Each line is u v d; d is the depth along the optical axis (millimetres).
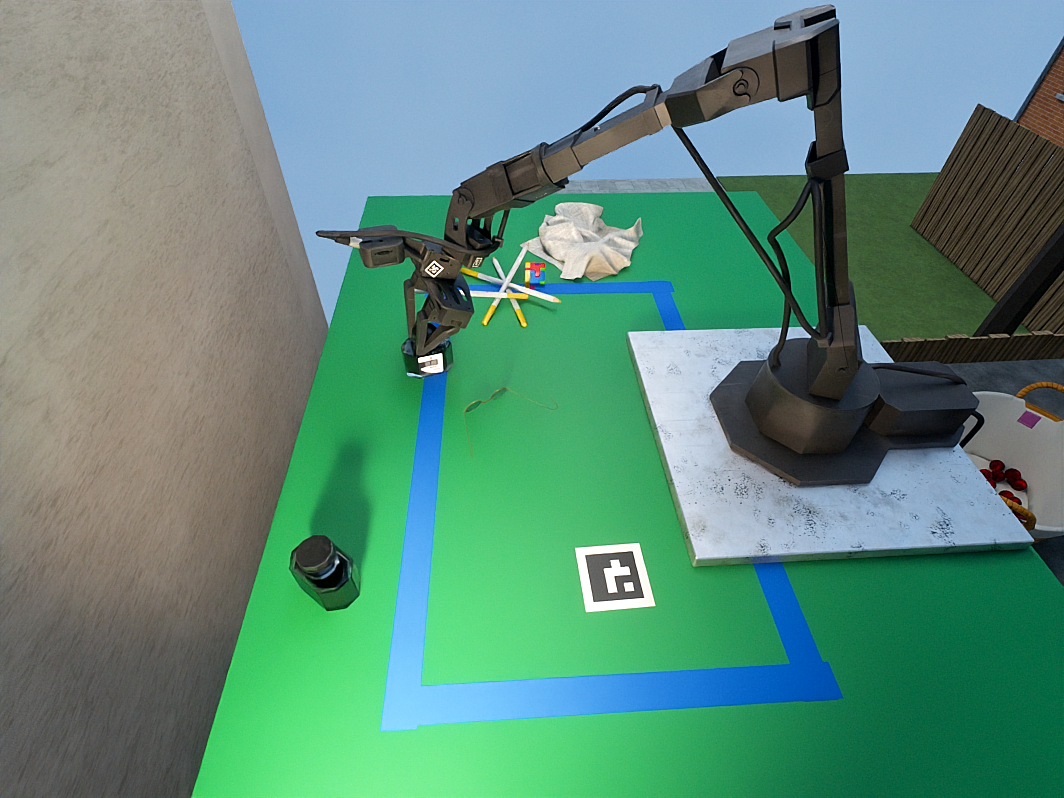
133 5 790
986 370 2032
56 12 643
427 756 457
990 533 593
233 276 1068
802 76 423
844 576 575
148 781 744
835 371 584
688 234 1062
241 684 493
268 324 1230
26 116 593
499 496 637
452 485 646
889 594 563
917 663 516
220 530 972
